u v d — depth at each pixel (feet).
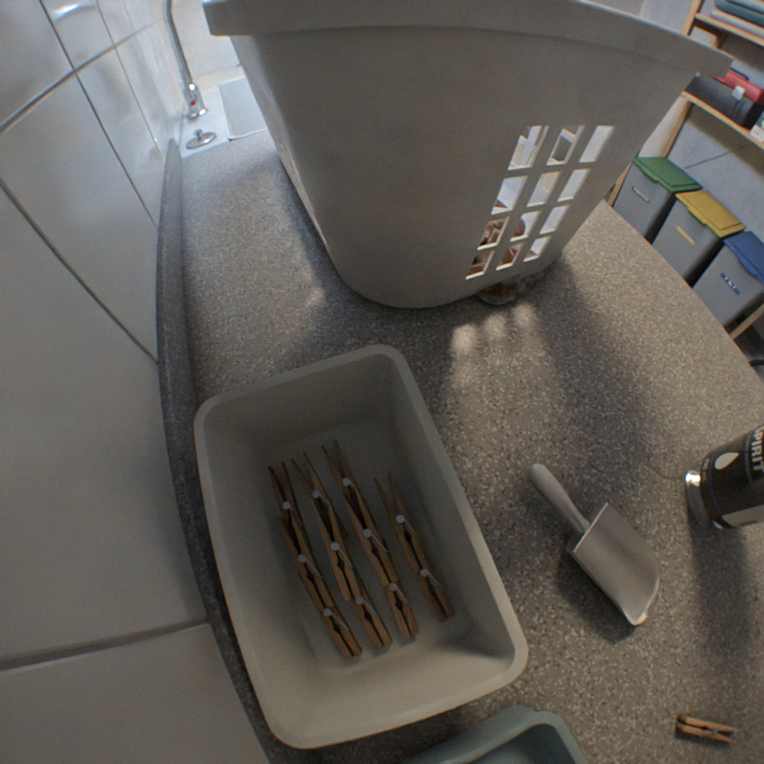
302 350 1.054
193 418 0.901
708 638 0.594
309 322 1.104
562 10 0.278
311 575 0.748
